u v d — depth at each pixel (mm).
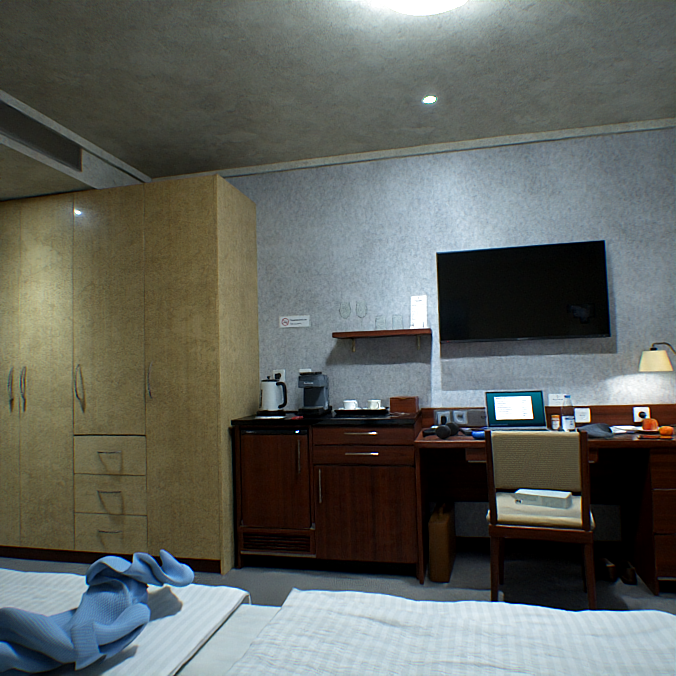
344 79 2574
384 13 2091
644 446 2502
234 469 3137
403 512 2820
